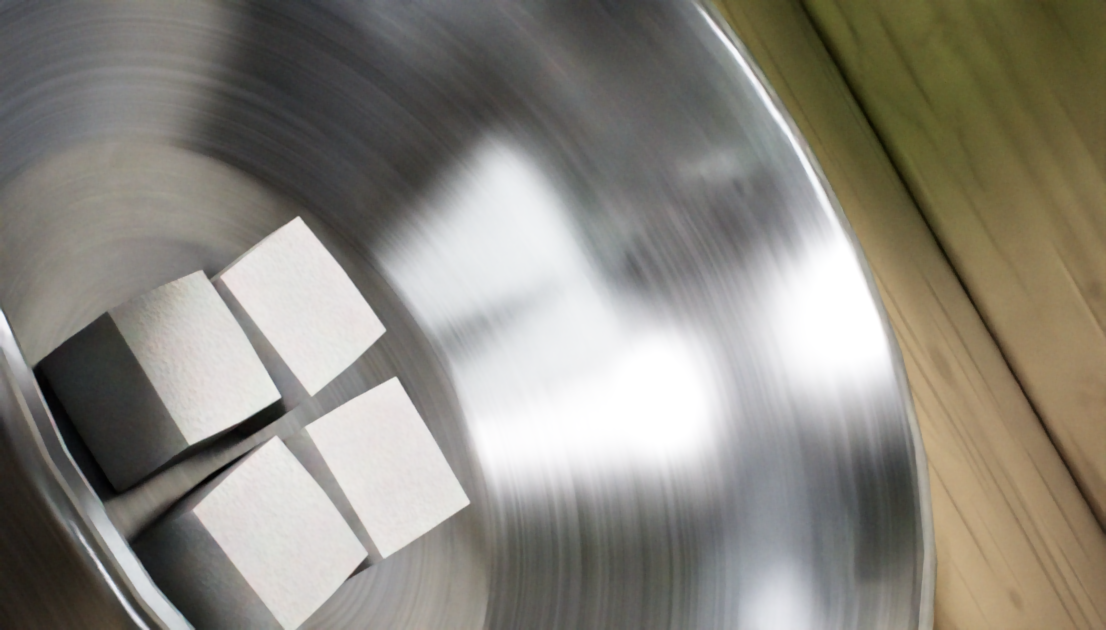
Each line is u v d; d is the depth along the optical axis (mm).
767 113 290
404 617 277
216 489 250
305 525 256
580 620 282
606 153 298
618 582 286
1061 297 395
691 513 290
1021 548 385
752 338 293
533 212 299
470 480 291
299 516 256
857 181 398
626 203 298
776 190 291
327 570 255
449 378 295
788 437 288
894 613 267
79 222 268
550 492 291
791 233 291
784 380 290
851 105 407
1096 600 394
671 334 298
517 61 295
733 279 295
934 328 395
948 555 370
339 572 257
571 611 283
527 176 299
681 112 293
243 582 248
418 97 294
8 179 260
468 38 294
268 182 288
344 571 257
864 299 286
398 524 265
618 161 298
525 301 298
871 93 404
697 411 295
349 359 271
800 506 284
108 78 271
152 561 253
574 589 285
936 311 398
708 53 290
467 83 295
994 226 398
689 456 293
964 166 399
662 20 290
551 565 287
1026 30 388
